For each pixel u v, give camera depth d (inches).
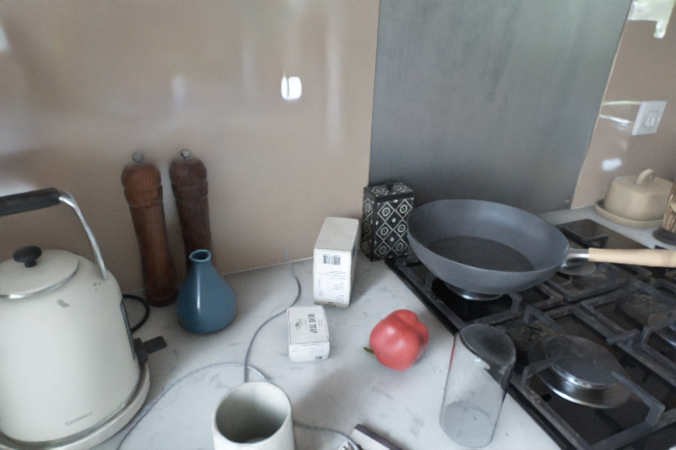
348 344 27.19
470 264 31.87
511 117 38.09
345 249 28.48
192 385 24.02
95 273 20.26
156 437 21.12
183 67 26.55
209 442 20.95
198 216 28.33
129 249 30.12
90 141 26.36
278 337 27.61
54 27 23.37
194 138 28.59
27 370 17.83
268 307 30.29
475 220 36.03
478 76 35.00
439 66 33.28
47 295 18.21
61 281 18.79
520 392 23.71
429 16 31.25
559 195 44.91
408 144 35.24
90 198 27.74
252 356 26.08
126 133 26.92
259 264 34.62
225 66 27.43
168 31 25.45
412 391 24.00
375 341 25.07
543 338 27.64
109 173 27.54
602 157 44.73
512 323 28.29
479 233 35.72
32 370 17.89
